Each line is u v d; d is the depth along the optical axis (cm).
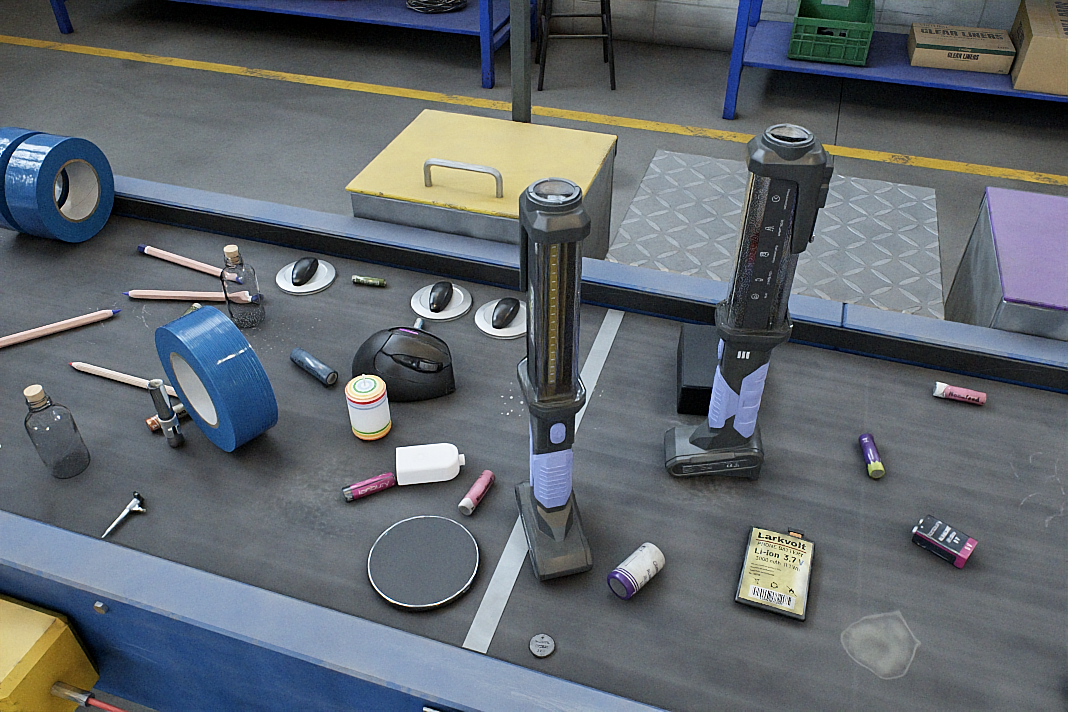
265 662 67.3
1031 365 91.9
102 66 394.8
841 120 347.6
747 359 74.3
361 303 105.7
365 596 73.0
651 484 82.7
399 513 80.0
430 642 65.7
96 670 77.9
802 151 61.6
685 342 93.4
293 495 81.7
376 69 391.1
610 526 78.7
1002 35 340.5
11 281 109.6
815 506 80.5
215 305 105.4
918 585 73.7
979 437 87.5
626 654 68.7
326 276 109.0
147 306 105.3
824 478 83.2
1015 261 98.5
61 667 73.2
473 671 63.8
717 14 397.8
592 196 117.0
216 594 69.1
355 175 312.4
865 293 101.0
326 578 74.4
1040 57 312.2
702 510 80.2
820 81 378.9
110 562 71.5
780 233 66.1
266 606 68.2
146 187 121.4
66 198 119.7
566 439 68.4
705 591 73.3
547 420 65.9
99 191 117.6
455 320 103.0
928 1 367.4
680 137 335.9
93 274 110.7
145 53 407.3
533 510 75.4
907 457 85.3
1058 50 308.9
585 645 69.3
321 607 68.3
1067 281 95.3
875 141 332.8
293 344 99.5
